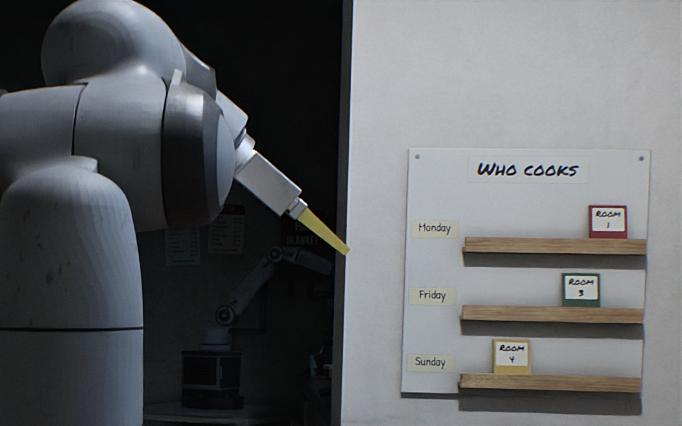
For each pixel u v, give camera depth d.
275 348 5.342
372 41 2.168
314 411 4.284
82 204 0.832
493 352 2.146
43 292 0.827
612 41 2.126
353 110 2.176
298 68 5.288
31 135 0.904
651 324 2.136
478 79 2.151
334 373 2.415
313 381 4.209
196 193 0.901
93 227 0.832
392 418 2.188
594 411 2.152
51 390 0.830
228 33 5.313
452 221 2.153
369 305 2.185
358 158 2.178
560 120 2.139
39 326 0.828
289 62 5.291
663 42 2.117
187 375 4.738
